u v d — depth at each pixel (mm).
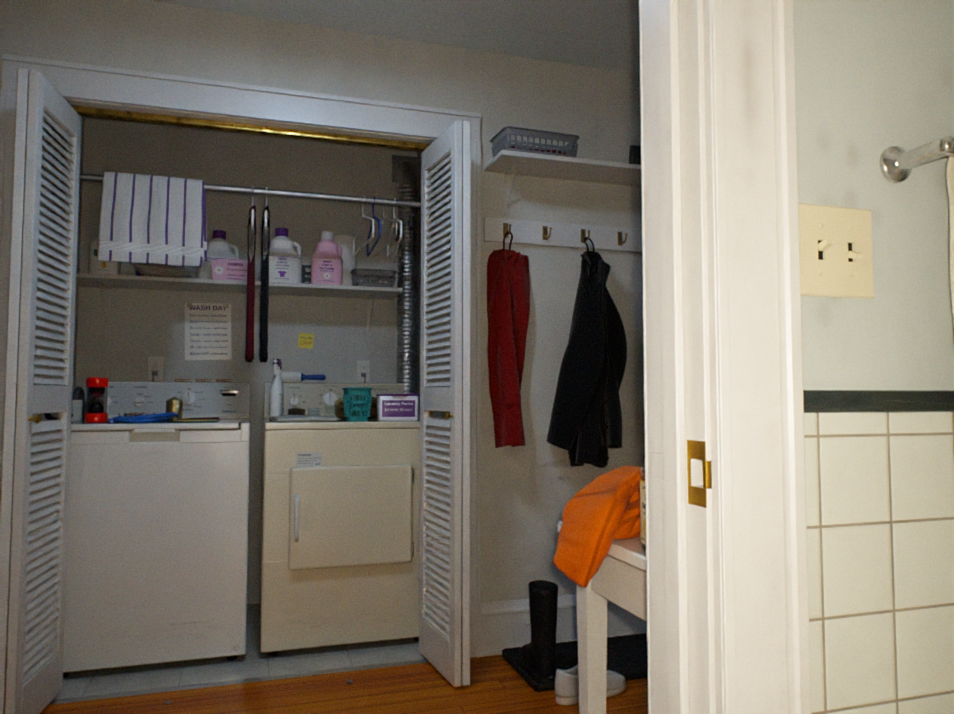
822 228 874
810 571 840
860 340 889
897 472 887
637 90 3149
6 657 2073
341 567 2835
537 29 2767
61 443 2421
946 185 945
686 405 852
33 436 2201
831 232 878
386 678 2561
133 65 2541
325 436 2844
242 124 2685
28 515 2143
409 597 2908
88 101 2490
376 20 2702
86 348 3327
